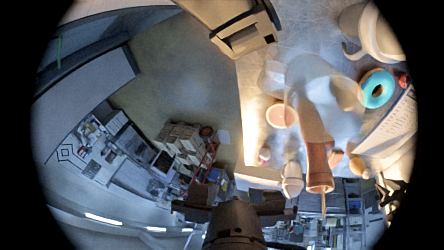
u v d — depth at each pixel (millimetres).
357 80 169
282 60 218
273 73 245
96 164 2506
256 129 394
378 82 123
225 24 91
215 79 1308
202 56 1145
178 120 2177
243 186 1039
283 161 478
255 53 227
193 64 1246
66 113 709
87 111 945
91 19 259
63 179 1508
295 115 254
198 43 1048
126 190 3292
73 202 1604
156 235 3294
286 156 446
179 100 1763
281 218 119
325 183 144
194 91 1537
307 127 238
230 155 2482
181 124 2073
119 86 1306
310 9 128
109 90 1181
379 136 209
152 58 1329
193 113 1878
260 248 57
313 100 251
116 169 3171
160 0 465
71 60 591
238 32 105
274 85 265
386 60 62
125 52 1261
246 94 311
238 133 1867
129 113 2839
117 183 3127
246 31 102
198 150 2085
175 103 1847
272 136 392
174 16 880
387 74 105
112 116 2656
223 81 1294
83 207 1824
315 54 181
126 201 3409
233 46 120
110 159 2770
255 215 105
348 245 902
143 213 4096
